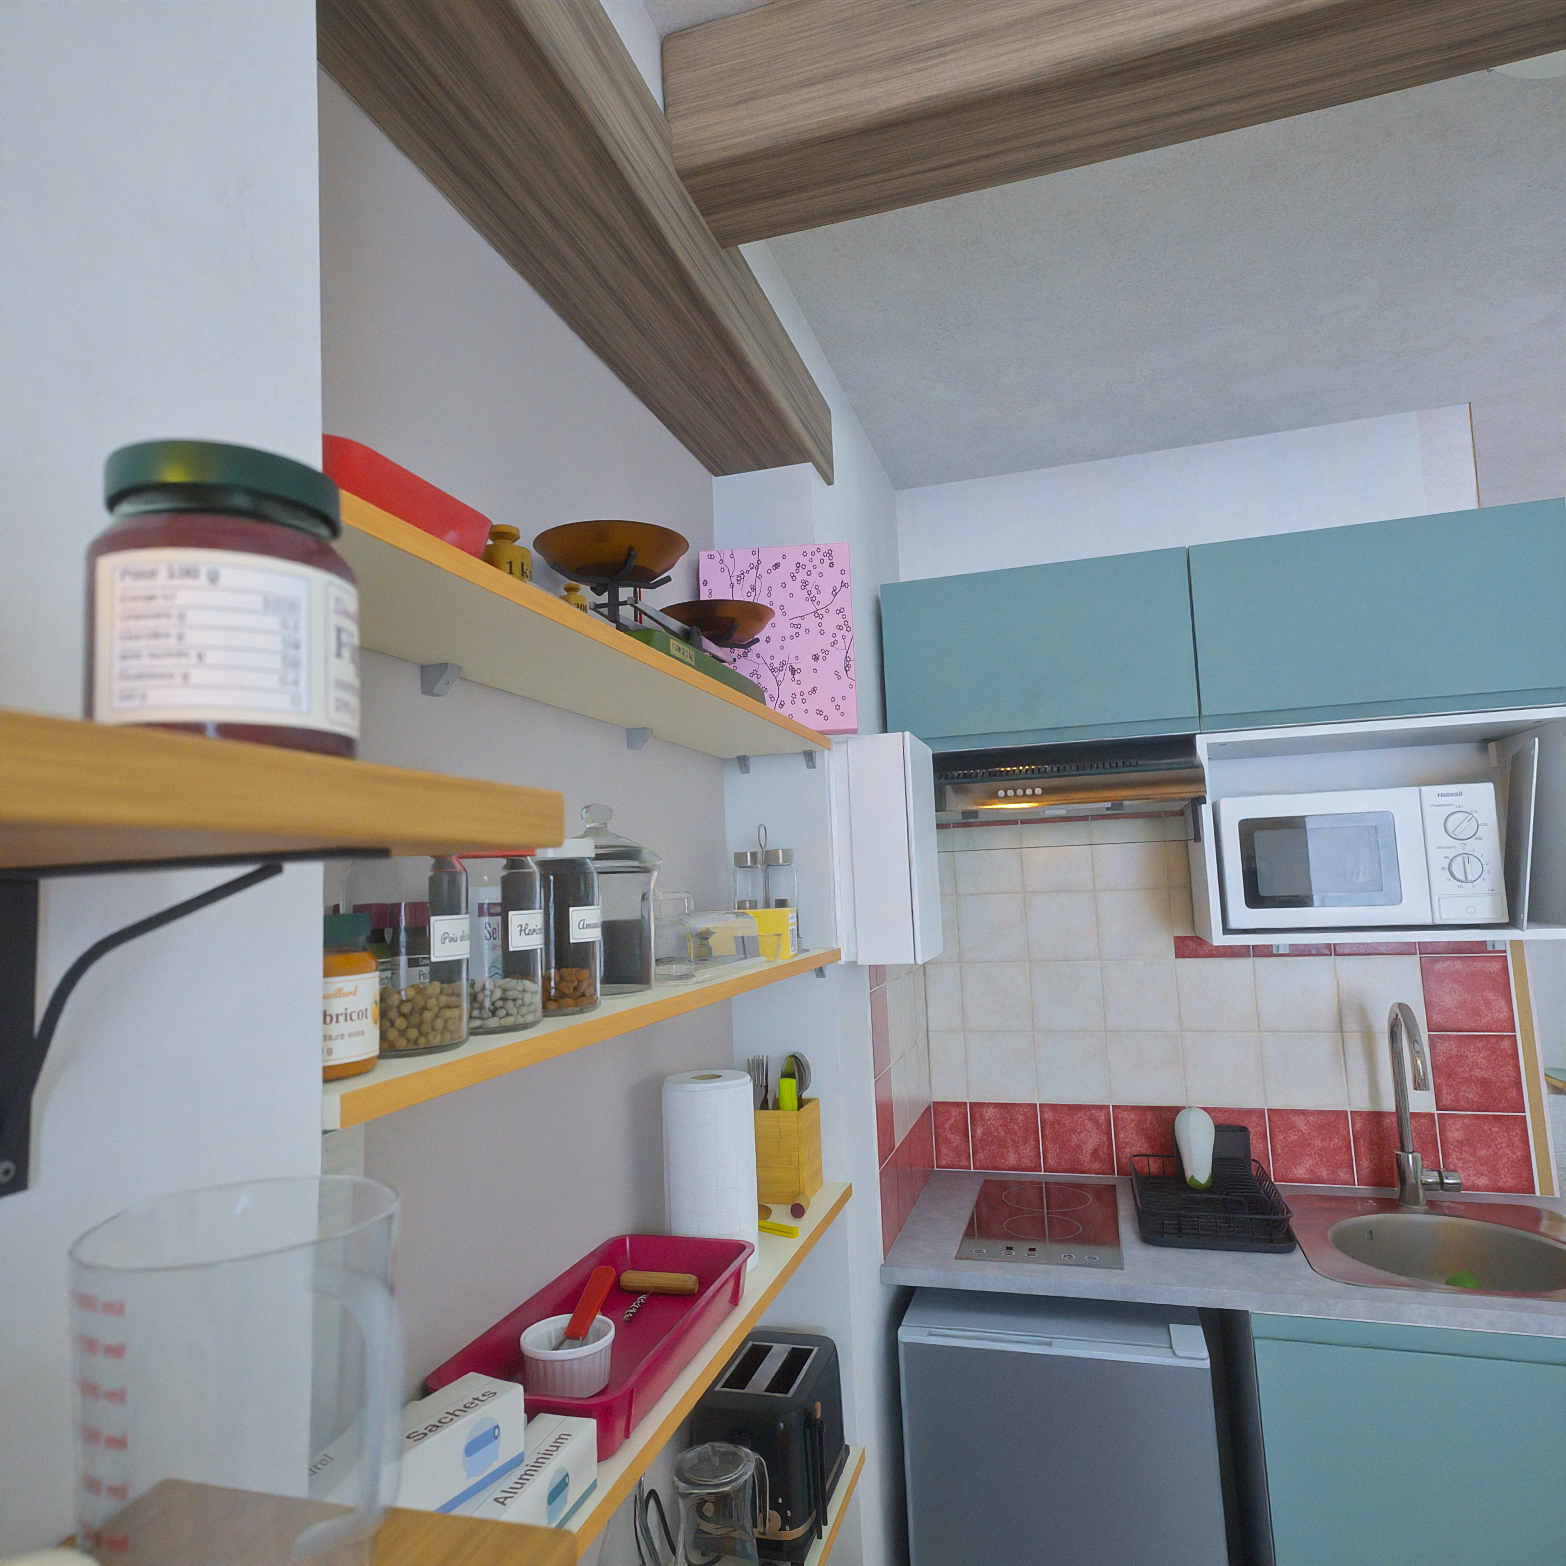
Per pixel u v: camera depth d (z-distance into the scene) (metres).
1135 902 2.411
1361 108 1.404
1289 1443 1.665
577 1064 1.243
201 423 0.540
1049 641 2.122
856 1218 1.750
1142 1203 2.038
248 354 0.574
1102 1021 2.411
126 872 0.404
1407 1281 1.735
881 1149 1.937
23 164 0.460
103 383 0.488
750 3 1.192
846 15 1.157
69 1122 0.448
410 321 1.027
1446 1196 2.169
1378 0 1.026
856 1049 1.834
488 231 1.155
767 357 1.535
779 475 1.823
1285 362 2.085
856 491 2.175
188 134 0.547
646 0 1.182
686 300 1.301
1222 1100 2.328
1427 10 1.042
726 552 1.696
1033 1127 2.435
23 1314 0.425
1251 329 1.951
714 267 1.324
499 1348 1.032
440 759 1.022
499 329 1.188
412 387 1.022
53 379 0.464
